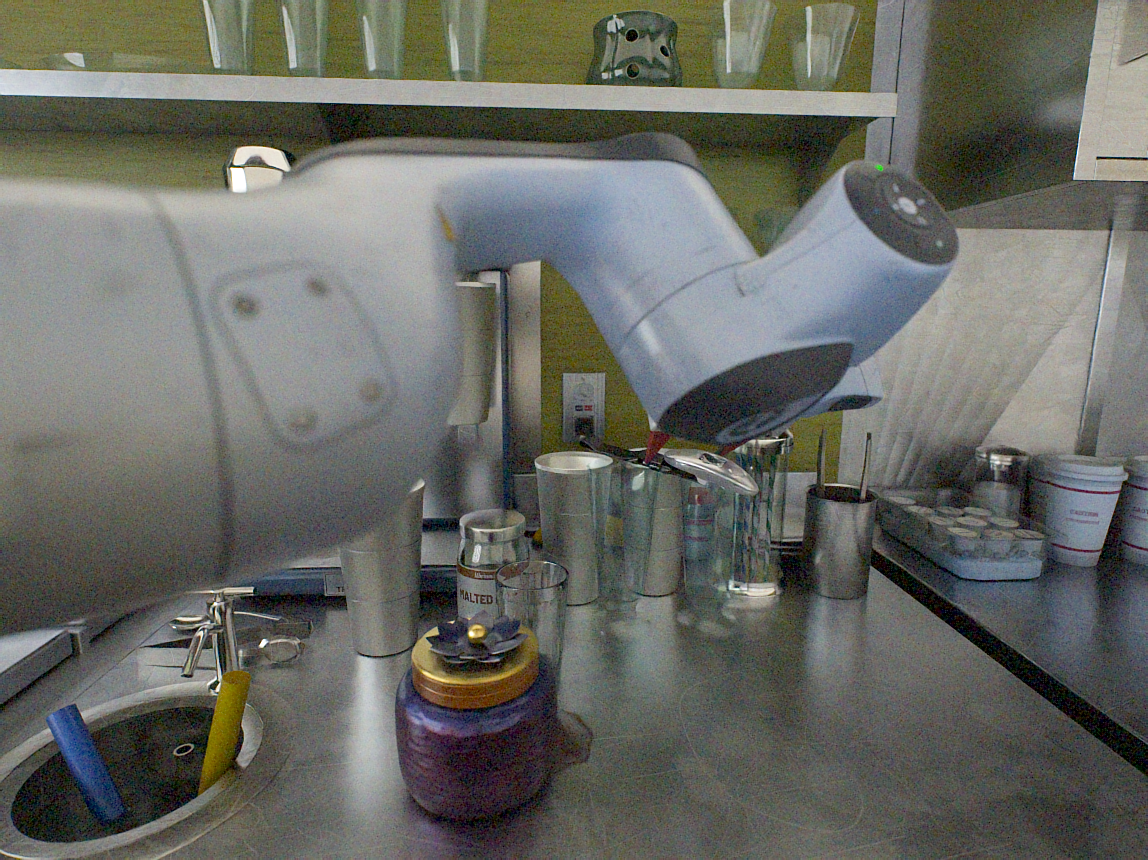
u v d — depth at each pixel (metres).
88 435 0.122
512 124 0.871
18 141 0.915
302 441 0.150
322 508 0.163
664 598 0.795
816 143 0.931
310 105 0.796
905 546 0.977
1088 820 0.449
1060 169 0.668
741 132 0.903
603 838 0.431
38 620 0.136
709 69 0.953
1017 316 1.052
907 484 1.096
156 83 0.740
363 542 0.622
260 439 0.143
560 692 0.597
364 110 0.814
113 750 0.550
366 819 0.446
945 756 0.513
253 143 0.935
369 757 0.508
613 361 1.026
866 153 0.989
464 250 0.282
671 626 0.724
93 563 0.131
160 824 0.439
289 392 0.146
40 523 0.121
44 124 0.884
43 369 0.117
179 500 0.136
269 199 0.172
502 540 0.676
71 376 0.120
